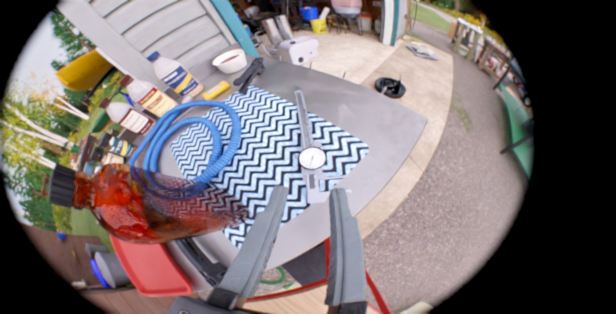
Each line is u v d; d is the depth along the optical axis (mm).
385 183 155
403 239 551
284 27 1472
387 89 1097
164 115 347
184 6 245
